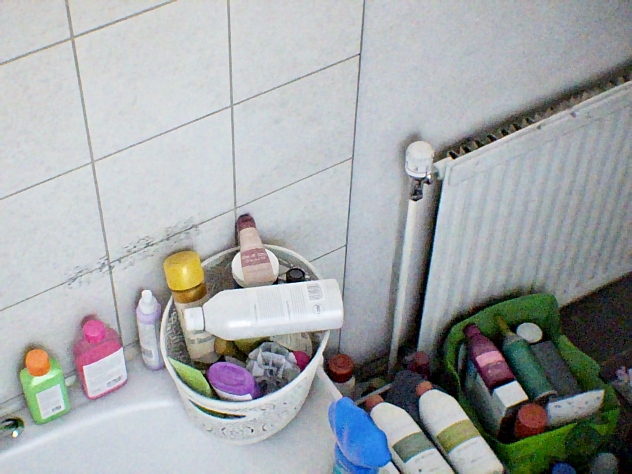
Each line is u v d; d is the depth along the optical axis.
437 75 1.815
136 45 1.453
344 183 1.866
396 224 2.039
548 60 1.938
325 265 1.996
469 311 2.229
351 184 1.875
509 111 1.981
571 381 2.152
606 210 2.234
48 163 1.511
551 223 2.162
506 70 1.898
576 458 2.109
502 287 2.231
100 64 1.444
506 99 1.953
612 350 2.495
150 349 1.815
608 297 2.585
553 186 2.071
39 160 1.500
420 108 1.849
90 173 1.562
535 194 2.059
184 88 1.545
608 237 2.317
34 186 1.527
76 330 1.772
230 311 1.664
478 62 1.845
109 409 1.814
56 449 1.802
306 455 1.756
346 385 2.130
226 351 1.751
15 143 1.460
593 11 1.909
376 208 1.975
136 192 1.633
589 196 2.163
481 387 2.167
